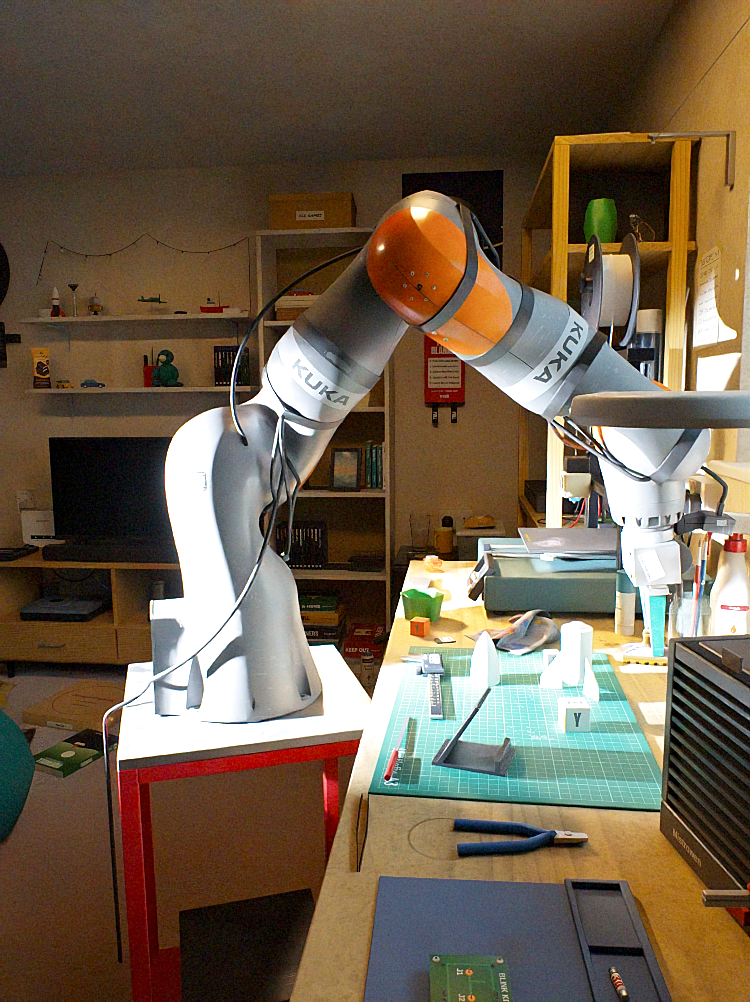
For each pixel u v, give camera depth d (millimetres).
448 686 1027
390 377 3051
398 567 2878
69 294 3365
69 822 2063
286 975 1182
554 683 1015
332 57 2191
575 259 1826
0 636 3072
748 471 1325
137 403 3397
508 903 585
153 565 2961
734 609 1180
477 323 876
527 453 2664
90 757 2401
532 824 699
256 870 1851
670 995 495
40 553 3175
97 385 3283
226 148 2991
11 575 3201
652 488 1010
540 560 1472
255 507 1076
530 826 680
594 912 573
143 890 995
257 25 1994
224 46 2113
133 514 3132
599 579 1323
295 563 3228
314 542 3204
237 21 1971
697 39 1716
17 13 1909
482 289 857
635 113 2320
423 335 3229
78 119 2654
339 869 634
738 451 1479
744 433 1473
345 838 679
